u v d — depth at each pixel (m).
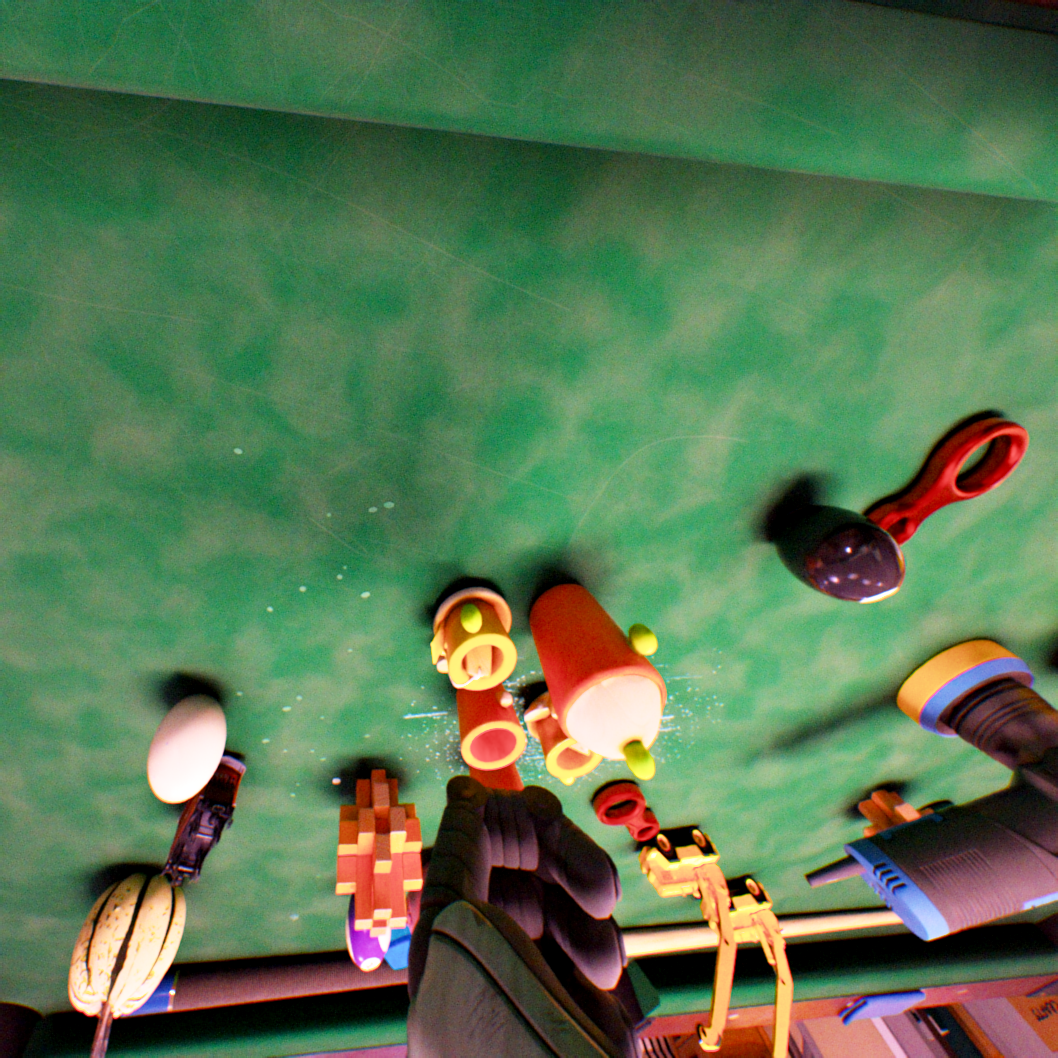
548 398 0.219
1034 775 0.285
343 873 0.294
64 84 0.124
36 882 0.379
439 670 0.276
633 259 0.193
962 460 0.241
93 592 0.249
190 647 0.273
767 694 0.344
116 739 0.305
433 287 0.191
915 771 0.418
